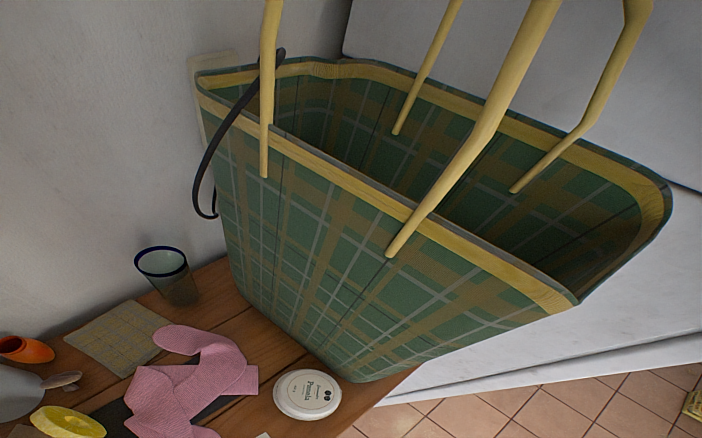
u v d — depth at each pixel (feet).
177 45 0.803
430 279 0.533
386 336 0.791
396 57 0.904
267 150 0.588
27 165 0.819
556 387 4.618
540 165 0.623
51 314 1.337
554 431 4.258
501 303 0.471
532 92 0.775
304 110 0.865
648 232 0.562
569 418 4.376
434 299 0.563
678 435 4.373
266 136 0.558
